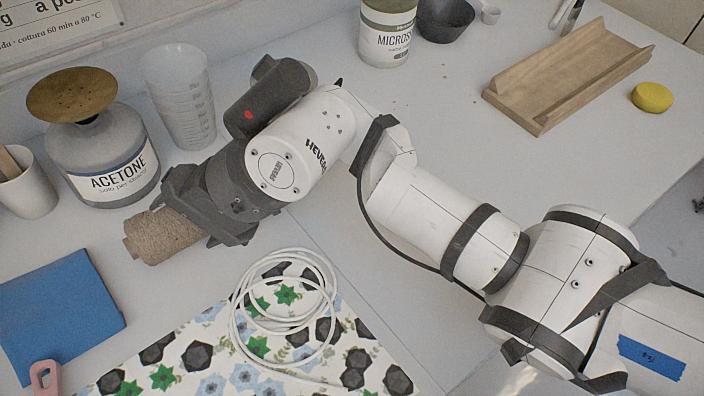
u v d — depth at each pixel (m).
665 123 0.836
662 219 1.846
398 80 0.868
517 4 1.046
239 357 0.551
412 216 0.406
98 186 0.620
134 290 0.595
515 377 1.450
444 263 0.412
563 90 0.847
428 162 0.751
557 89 0.848
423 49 0.928
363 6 0.816
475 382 1.434
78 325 0.546
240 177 0.449
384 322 0.588
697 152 0.796
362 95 0.838
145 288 0.597
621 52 0.927
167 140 0.749
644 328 0.346
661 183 0.750
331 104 0.432
